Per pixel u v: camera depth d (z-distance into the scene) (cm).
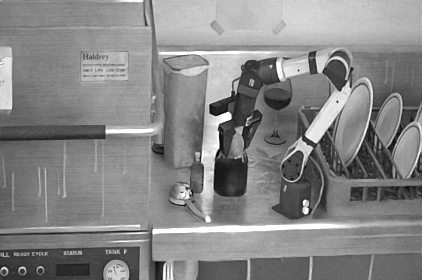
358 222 305.7
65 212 298.7
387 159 334.7
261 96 365.9
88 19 283.7
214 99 363.9
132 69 288.0
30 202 296.4
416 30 371.1
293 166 309.4
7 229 297.3
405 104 374.0
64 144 292.2
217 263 389.9
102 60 286.0
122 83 288.9
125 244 304.0
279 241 304.2
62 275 303.8
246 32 363.1
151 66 288.6
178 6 357.0
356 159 329.3
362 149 344.2
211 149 351.3
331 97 302.7
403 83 371.4
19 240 299.3
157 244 299.4
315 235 304.4
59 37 282.4
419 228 308.3
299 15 363.7
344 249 307.9
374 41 370.3
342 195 315.0
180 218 311.4
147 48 286.6
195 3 357.5
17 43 281.4
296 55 362.8
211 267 390.1
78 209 299.0
